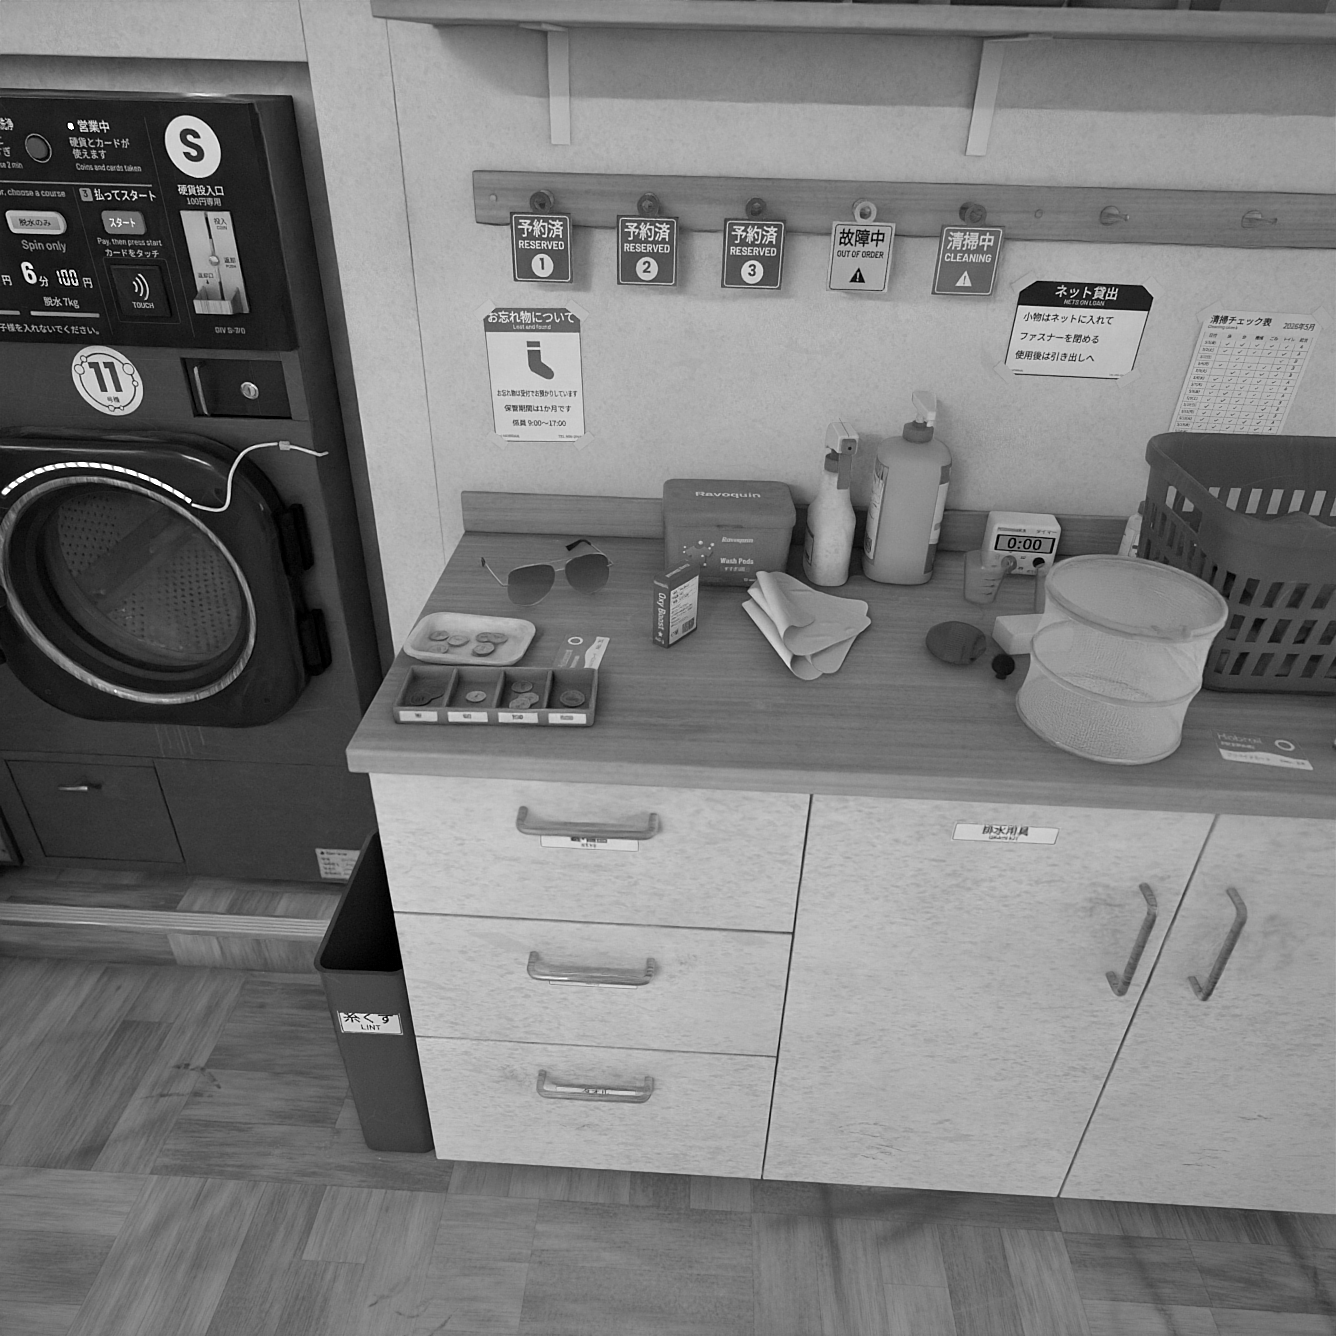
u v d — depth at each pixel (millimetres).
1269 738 1034
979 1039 1200
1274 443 1207
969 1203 1460
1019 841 1030
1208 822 1004
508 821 1052
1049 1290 1359
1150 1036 1181
